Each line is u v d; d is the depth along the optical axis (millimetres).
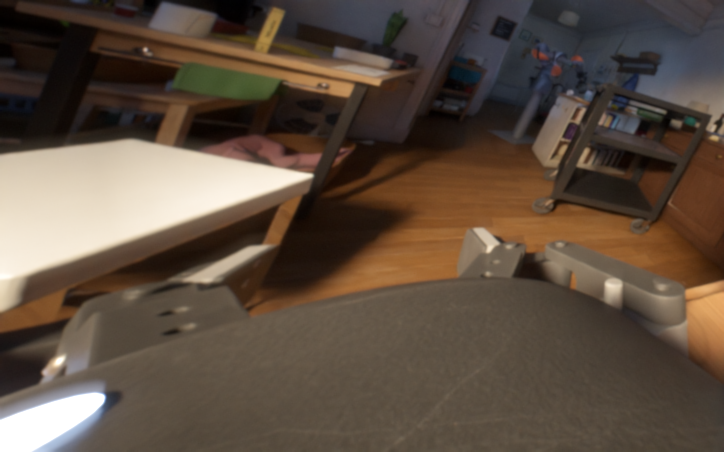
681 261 1367
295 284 690
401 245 924
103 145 491
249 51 715
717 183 1578
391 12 1594
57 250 305
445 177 1517
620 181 1945
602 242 1324
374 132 1720
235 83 697
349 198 1089
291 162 1016
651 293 63
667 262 1319
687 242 1604
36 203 349
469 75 2749
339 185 1155
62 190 377
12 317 286
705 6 2717
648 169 2084
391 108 1737
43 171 398
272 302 634
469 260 104
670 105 1437
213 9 1169
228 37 790
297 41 1215
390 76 1002
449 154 1875
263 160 1009
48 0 750
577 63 2465
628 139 1651
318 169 890
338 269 766
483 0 3023
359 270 782
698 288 280
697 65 2726
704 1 2648
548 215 1432
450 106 2847
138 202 394
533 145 2628
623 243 1374
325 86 836
